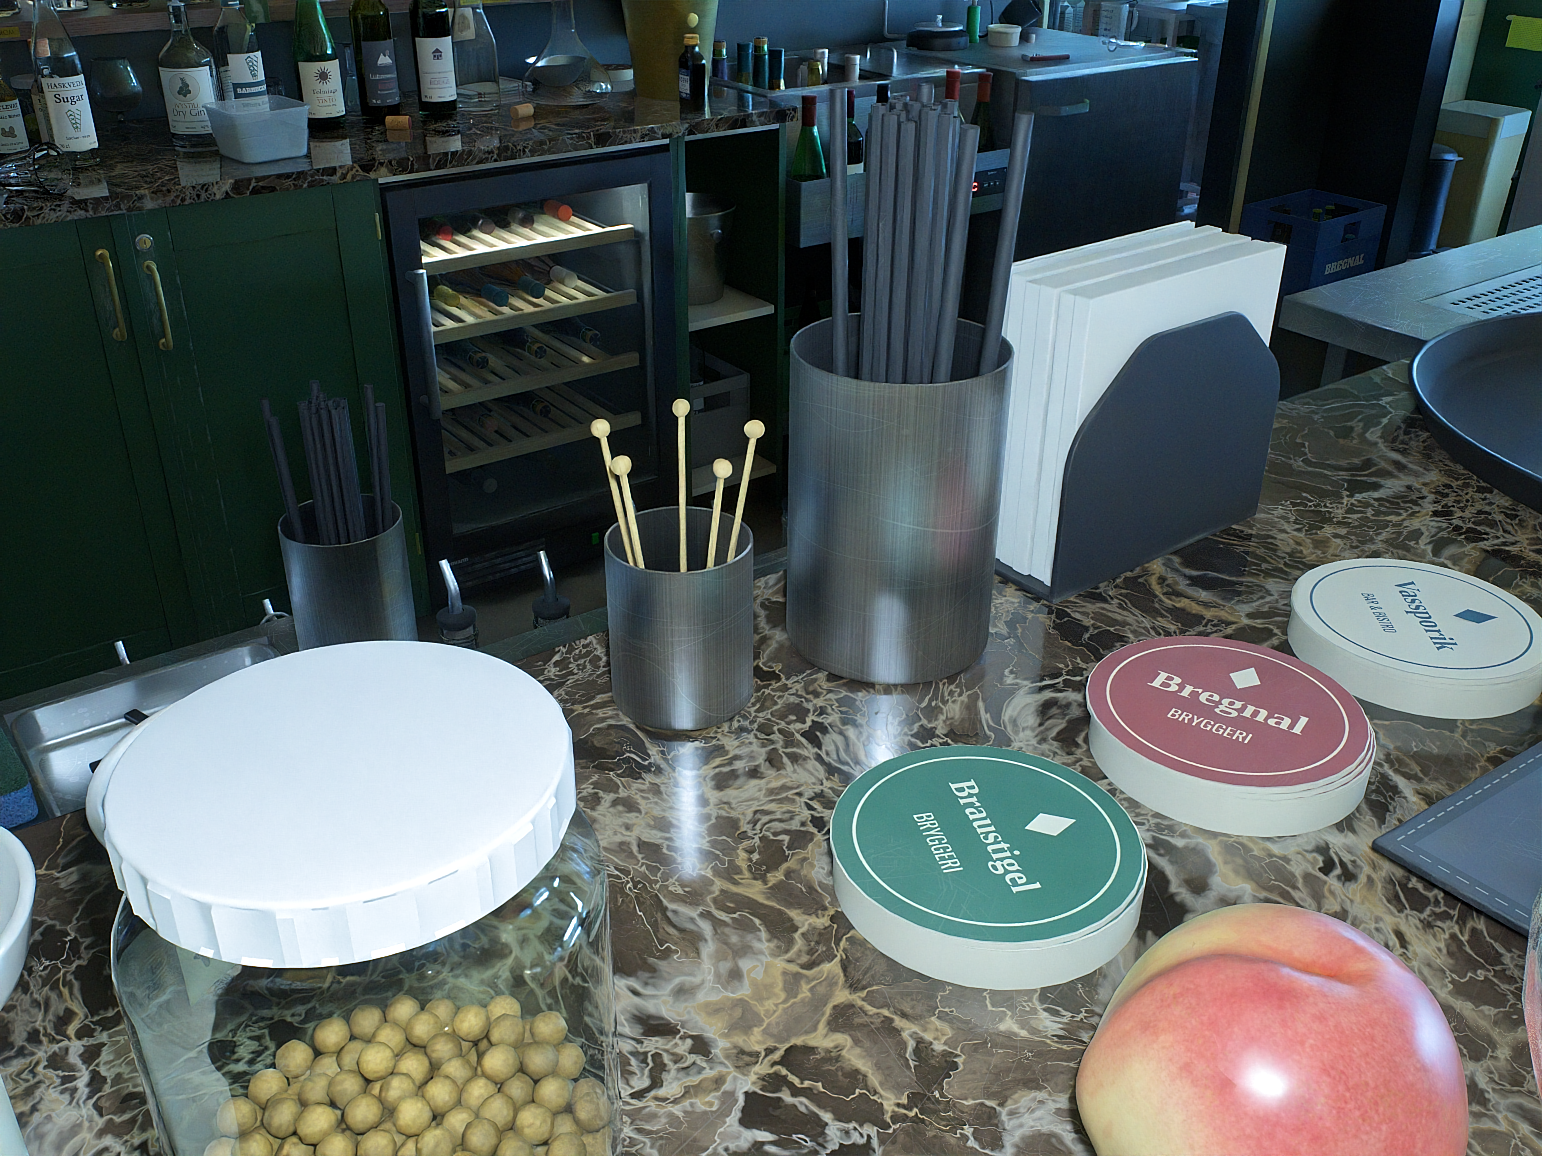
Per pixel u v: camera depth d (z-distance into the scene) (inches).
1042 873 16.32
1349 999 11.56
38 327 88.41
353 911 9.24
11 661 95.50
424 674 11.56
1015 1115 14.11
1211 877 17.27
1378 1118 11.00
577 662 21.49
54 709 38.17
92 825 15.57
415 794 10.16
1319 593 22.20
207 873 9.39
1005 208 18.48
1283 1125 10.99
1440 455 28.64
